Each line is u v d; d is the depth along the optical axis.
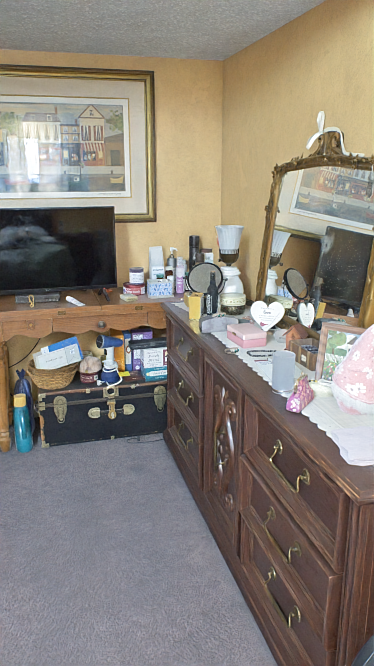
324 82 2.081
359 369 1.489
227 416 2.041
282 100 2.430
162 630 1.791
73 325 2.837
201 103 3.139
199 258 3.202
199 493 2.456
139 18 2.254
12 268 2.817
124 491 2.573
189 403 2.614
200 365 2.289
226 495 2.114
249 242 2.925
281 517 1.619
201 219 3.317
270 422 1.602
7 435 2.909
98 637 1.764
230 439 2.024
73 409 2.969
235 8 2.127
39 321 2.786
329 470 1.267
